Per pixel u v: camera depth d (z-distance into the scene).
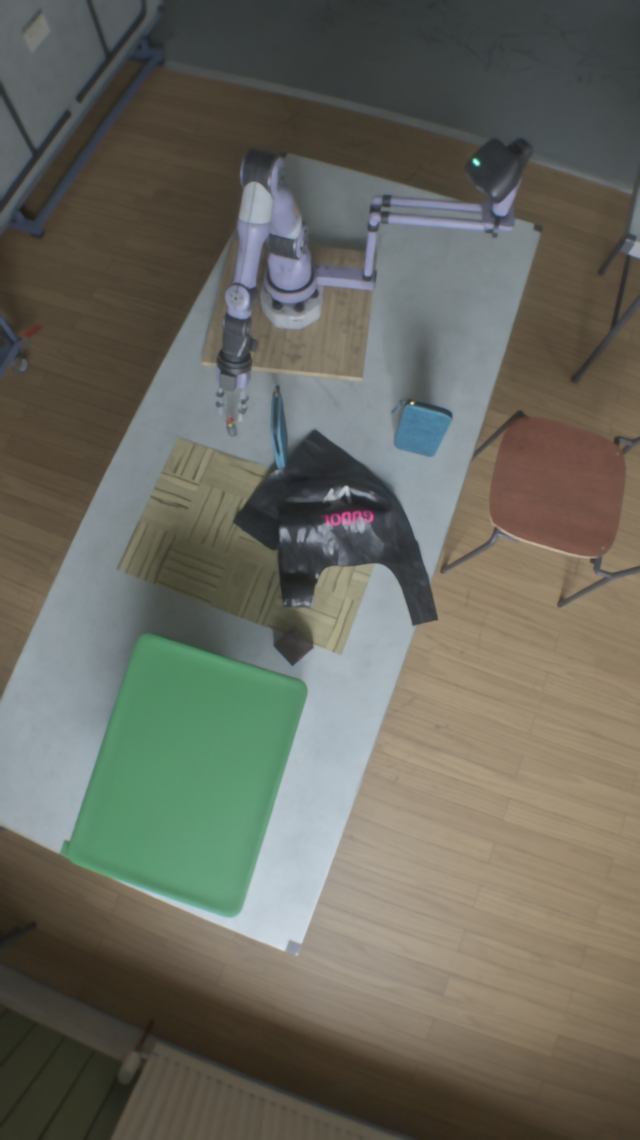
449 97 2.398
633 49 2.499
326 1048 1.533
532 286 2.140
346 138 2.331
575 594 1.677
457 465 1.168
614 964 1.580
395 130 2.344
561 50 2.488
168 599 1.105
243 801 0.853
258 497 1.146
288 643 1.057
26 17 1.825
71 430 1.998
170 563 1.121
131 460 1.174
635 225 1.325
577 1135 1.464
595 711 1.762
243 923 0.966
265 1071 1.517
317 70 2.443
